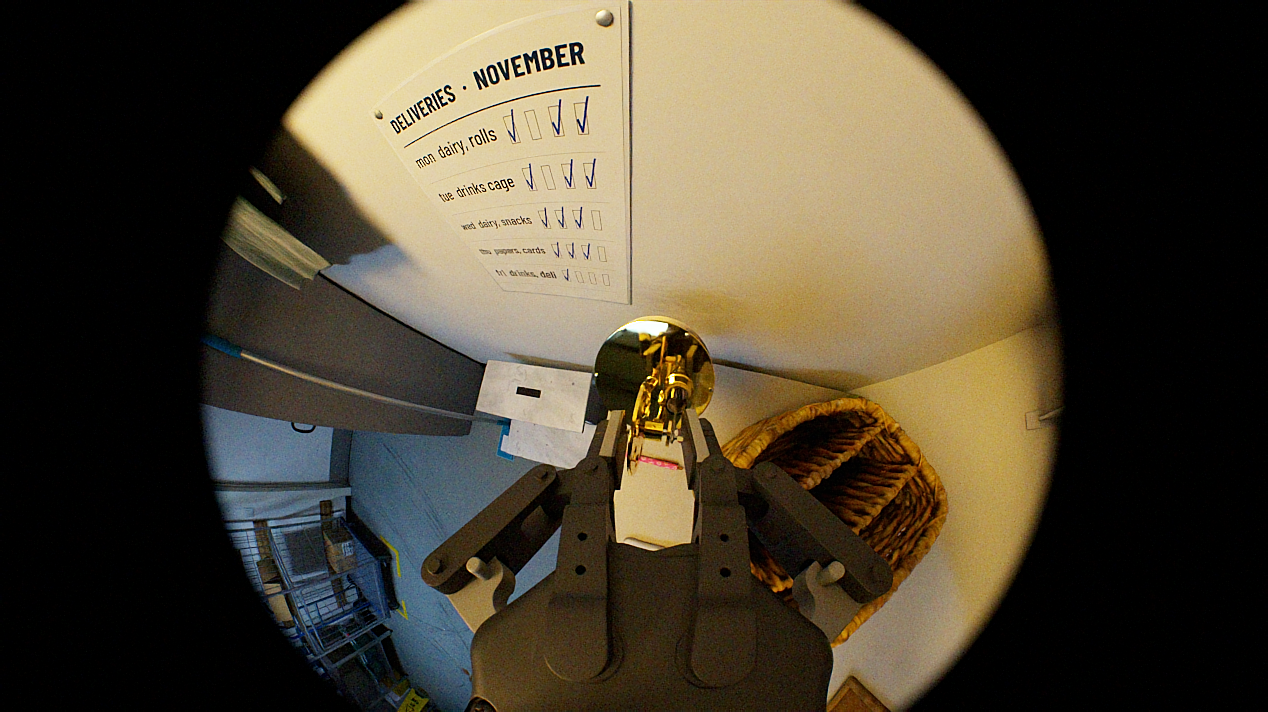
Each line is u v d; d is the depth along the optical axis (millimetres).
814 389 389
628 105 72
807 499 50
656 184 128
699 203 136
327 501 657
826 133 52
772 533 58
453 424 967
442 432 887
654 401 166
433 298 371
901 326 161
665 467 357
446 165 100
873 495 173
